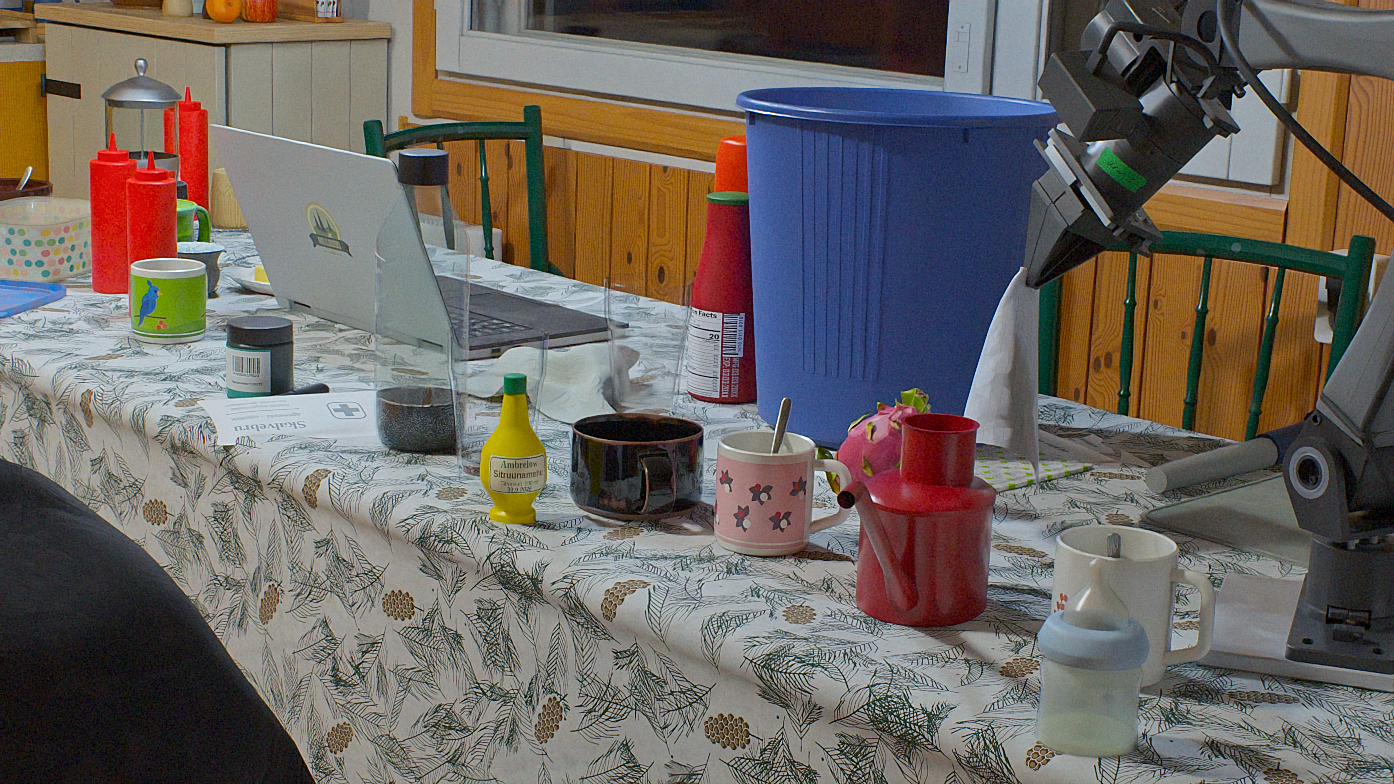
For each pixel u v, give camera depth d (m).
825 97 2.252
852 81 3.405
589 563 1.729
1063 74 1.650
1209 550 1.847
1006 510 1.939
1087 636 1.374
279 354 2.195
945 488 1.650
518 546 1.770
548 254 3.810
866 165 1.999
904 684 1.499
